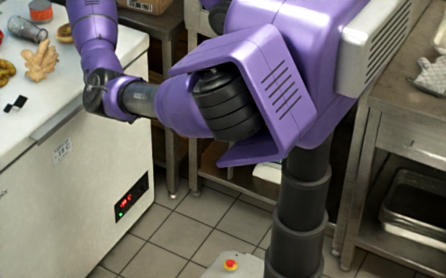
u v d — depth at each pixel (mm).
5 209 2070
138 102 1533
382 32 1410
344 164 3020
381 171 3221
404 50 2426
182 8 2618
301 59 1300
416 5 2476
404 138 2246
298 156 1724
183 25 2575
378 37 1397
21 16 2547
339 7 1322
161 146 3031
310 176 1751
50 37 2441
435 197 2733
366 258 2816
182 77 1366
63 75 2264
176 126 1375
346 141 3140
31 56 2177
